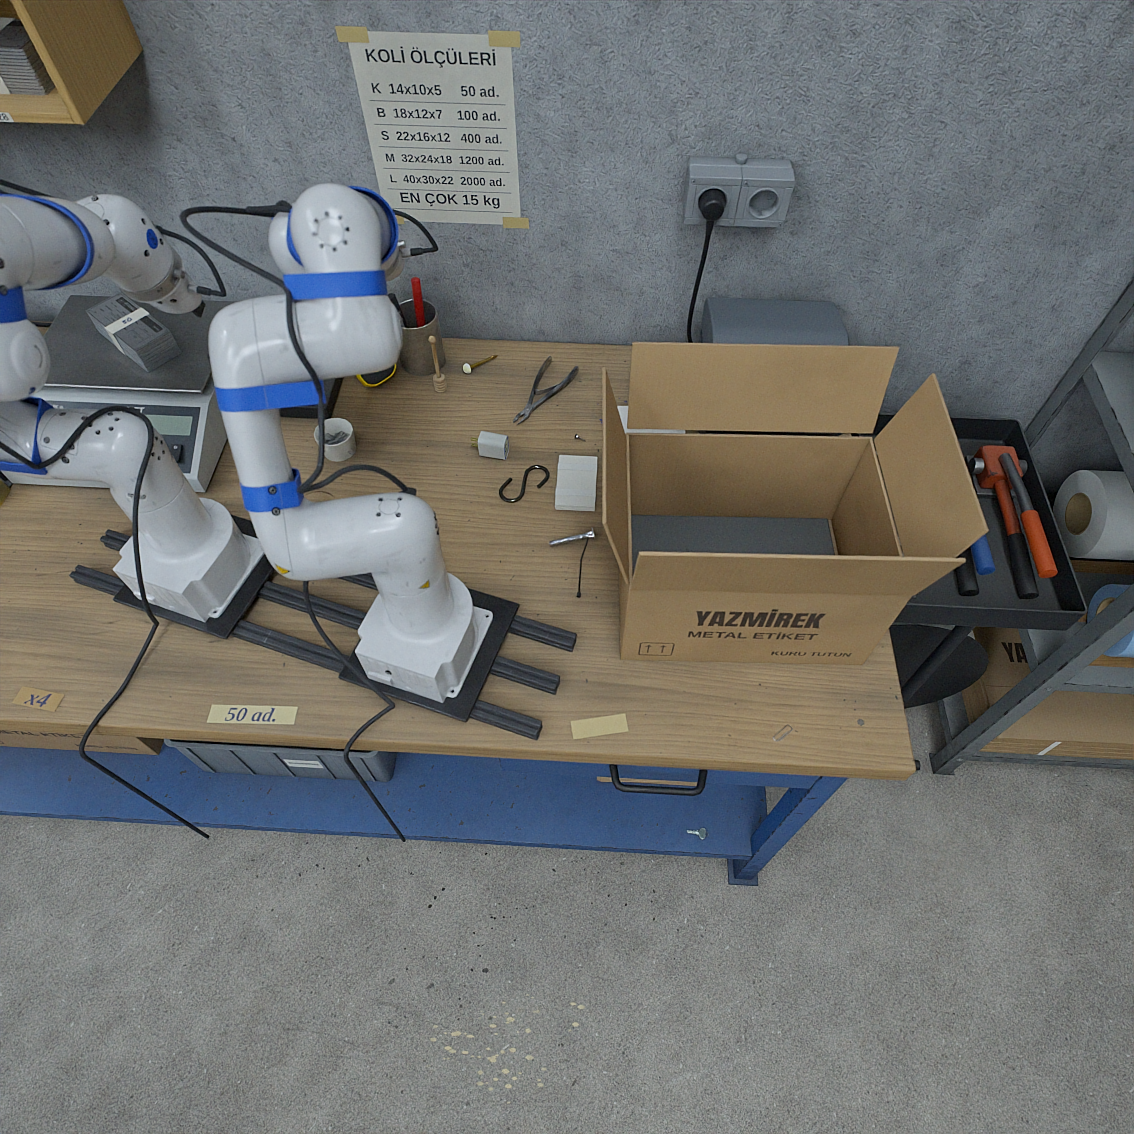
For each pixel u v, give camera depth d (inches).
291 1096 57.22
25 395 26.62
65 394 46.01
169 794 61.73
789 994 60.99
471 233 47.28
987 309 49.71
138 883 65.41
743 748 37.49
